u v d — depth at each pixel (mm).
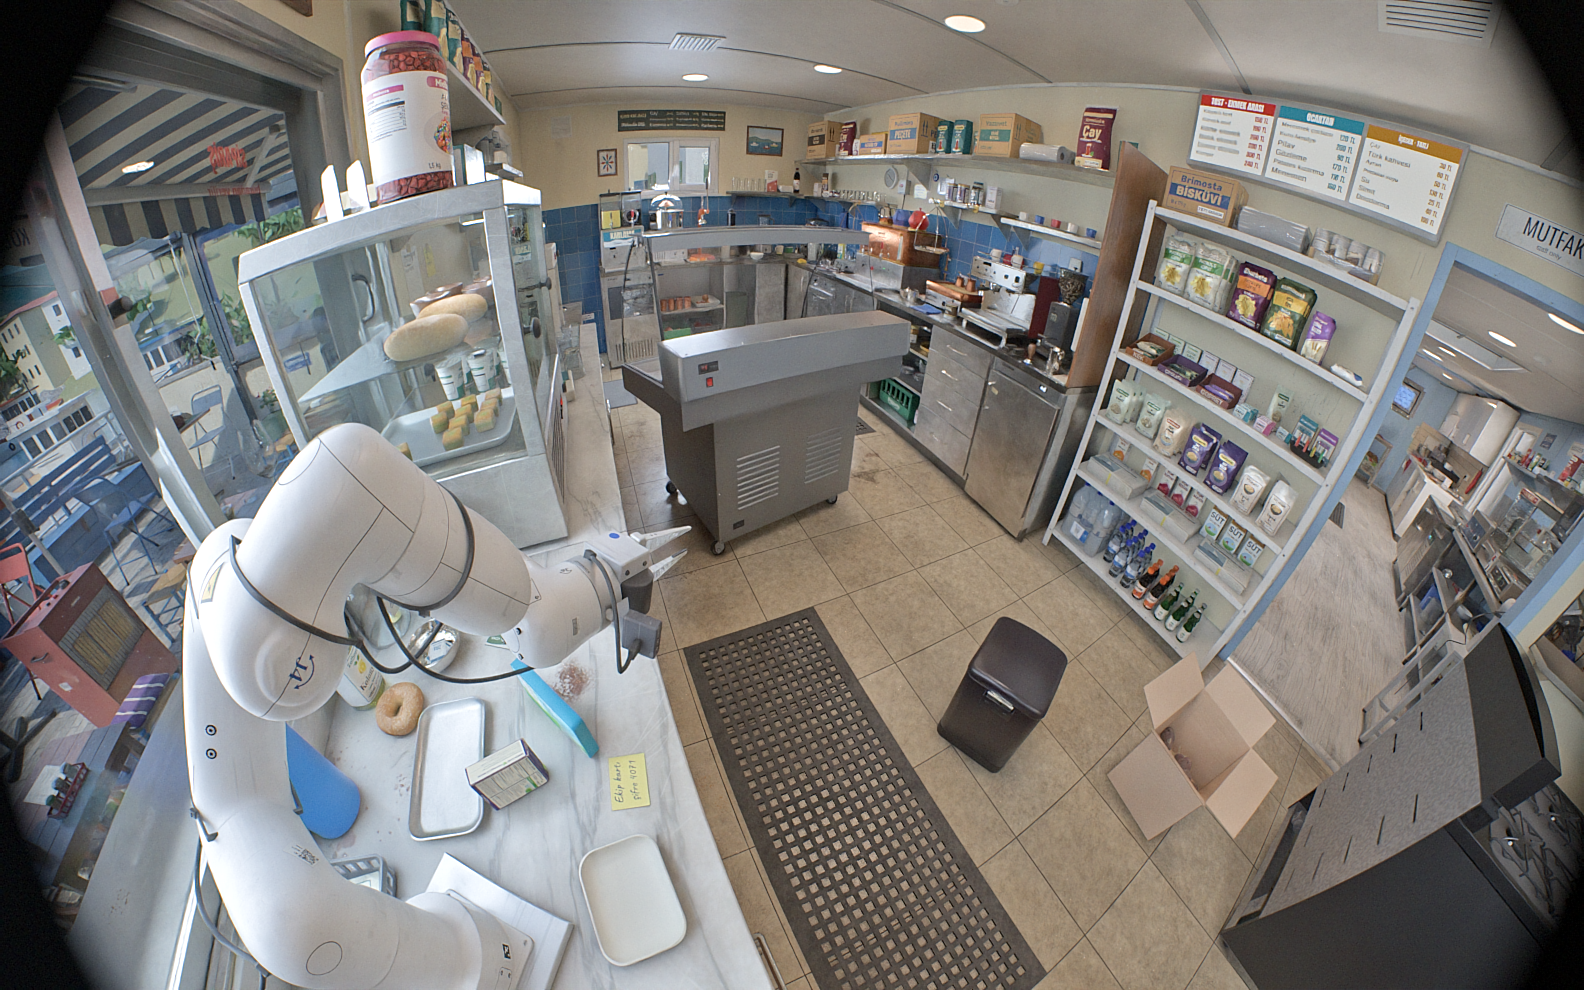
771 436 1956
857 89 2839
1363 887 429
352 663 437
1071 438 2098
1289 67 675
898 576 2156
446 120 399
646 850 422
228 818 123
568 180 3299
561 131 2996
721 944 358
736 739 1468
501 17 1137
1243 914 774
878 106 3206
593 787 476
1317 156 817
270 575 121
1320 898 526
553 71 1996
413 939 193
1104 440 2302
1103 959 855
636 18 1465
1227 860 1001
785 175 4202
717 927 372
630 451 2878
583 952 325
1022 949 919
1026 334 2330
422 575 211
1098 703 1604
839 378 1908
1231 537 1591
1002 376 2207
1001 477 2377
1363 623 1890
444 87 372
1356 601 2081
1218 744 1181
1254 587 1454
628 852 418
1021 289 2131
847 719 1550
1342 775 823
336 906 140
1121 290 1672
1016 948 923
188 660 121
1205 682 1646
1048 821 1239
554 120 2908
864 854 1174
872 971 907
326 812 304
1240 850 1015
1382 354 859
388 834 353
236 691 102
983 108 2319
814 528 2394
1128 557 2002
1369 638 1771
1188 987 718
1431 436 3192
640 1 1295
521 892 357
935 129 2551
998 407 2286
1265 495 1466
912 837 1217
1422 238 581
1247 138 1039
